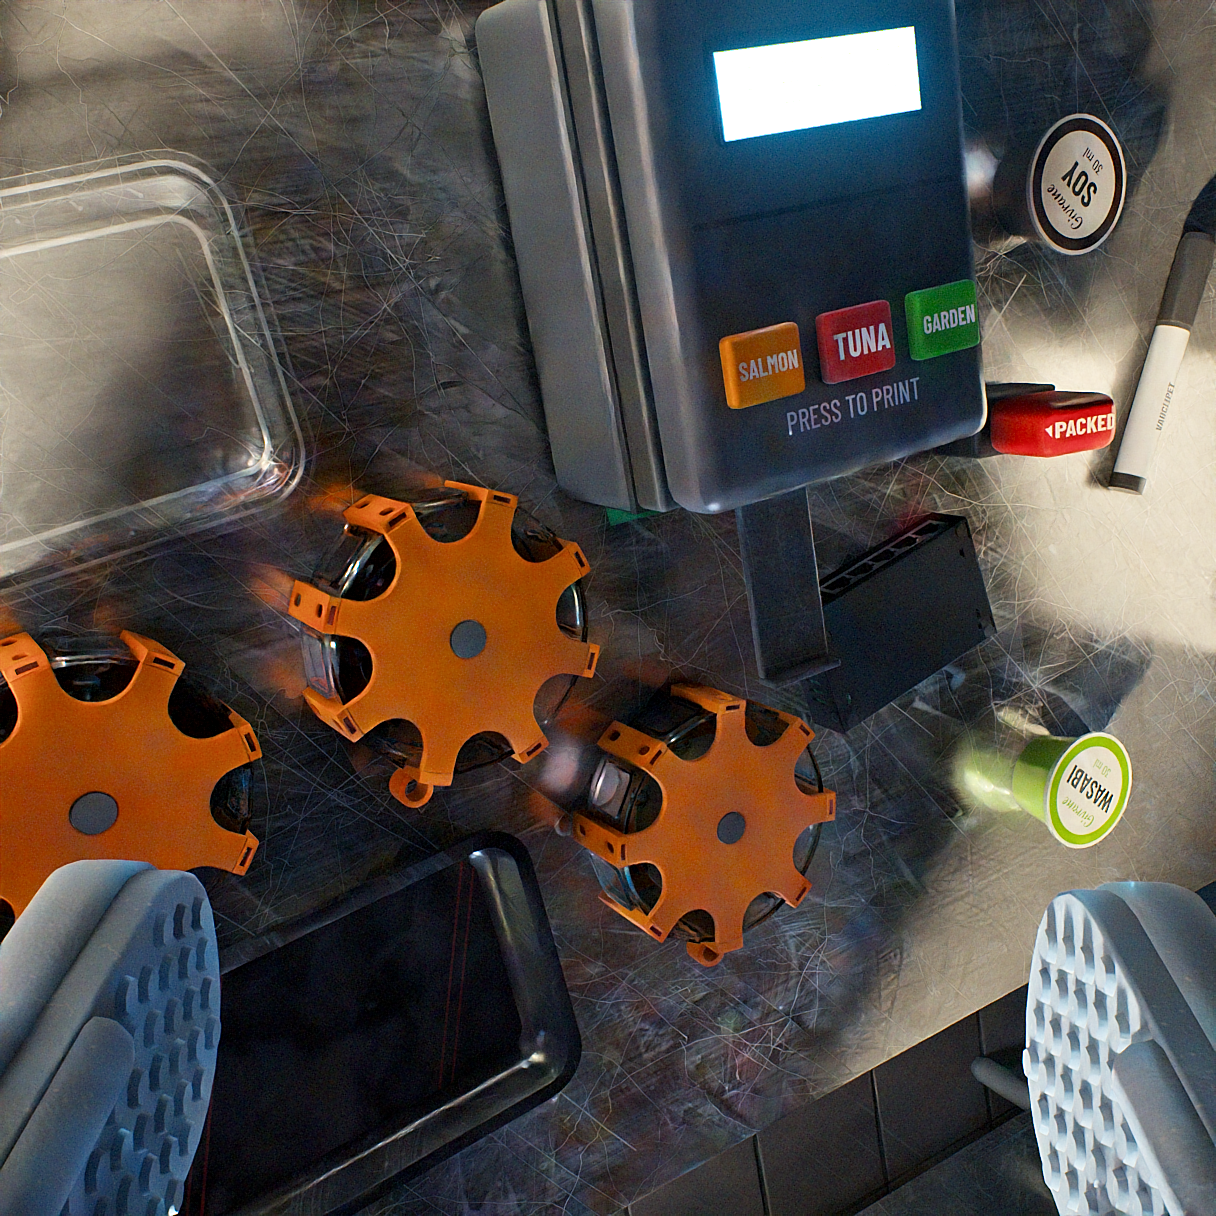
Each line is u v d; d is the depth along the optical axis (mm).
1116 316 719
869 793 689
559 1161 632
